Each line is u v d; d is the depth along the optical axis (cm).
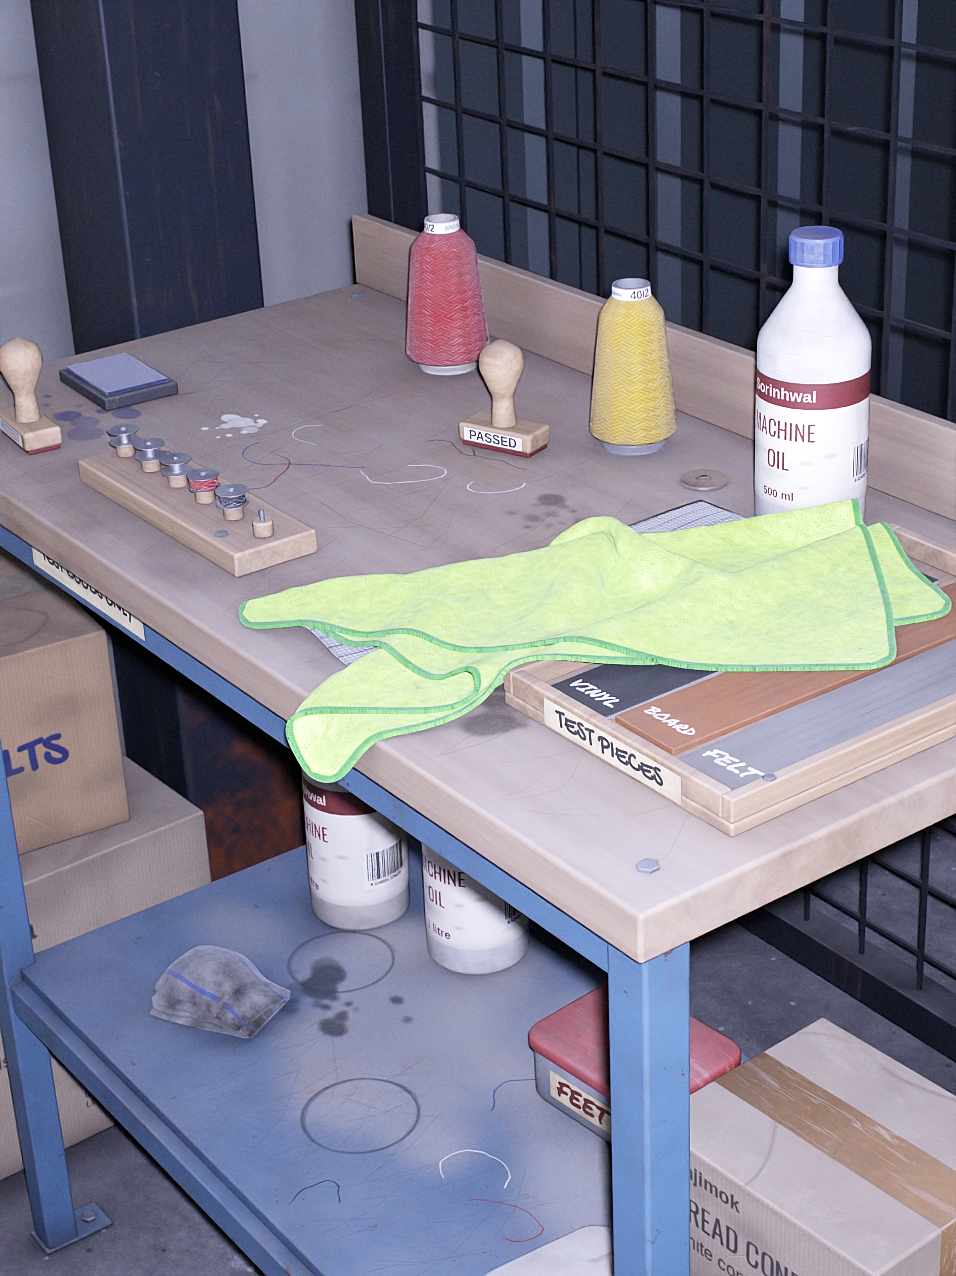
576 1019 169.8
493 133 256.5
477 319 168.3
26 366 157.0
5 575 213.1
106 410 165.6
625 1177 114.0
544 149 259.7
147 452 149.6
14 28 218.5
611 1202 159.9
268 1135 168.2
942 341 315.1
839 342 134.6
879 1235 136.9
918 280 304.9
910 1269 136.2
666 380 152.1
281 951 190.0
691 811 110.6
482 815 112.0
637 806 111.8
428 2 245.8
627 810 111.4
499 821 111.1
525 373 169.4
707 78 201.5
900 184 297.7
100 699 203.8
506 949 184.7
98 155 215.7
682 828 109.7
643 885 105.3
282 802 252.1
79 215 223.1
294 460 155.4
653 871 106.2
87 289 226.7
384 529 144.0
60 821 206.4
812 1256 138.0
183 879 212.6
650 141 210.3
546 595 130.1
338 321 182.4
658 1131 111.6
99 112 212.8
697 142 272.8
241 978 180.1
